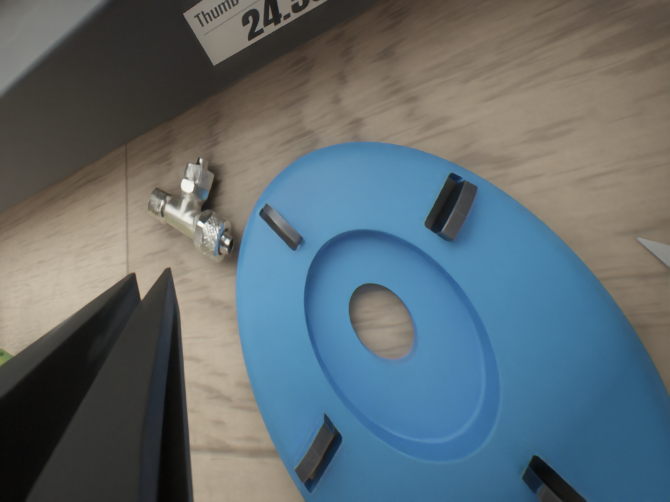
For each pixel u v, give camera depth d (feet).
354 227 0.239
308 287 0.259
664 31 0.204
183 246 0.363
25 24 0.368
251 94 0.388
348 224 0.242
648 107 0.196
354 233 0.254
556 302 0.171
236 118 0.388
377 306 0.239
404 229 0.220
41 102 0.353
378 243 0.242
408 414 0.199
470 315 0.198
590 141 0.206
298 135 0.330
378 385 0.212
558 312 0.169
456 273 0.196
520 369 0.168
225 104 0.407
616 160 0.196
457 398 0.189
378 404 0.208
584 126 0.210
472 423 0.181
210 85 0.397
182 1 0.270
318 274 0.258
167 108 0.425
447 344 0.200
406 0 0.315
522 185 0.217
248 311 0.267
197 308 0.324
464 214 0.195
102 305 0.167
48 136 0.423
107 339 0.165
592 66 0.218
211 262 0.334
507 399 0.167
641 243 0.179
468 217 0.205
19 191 0.576
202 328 0.313
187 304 0.333
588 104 0.212
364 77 0.311
